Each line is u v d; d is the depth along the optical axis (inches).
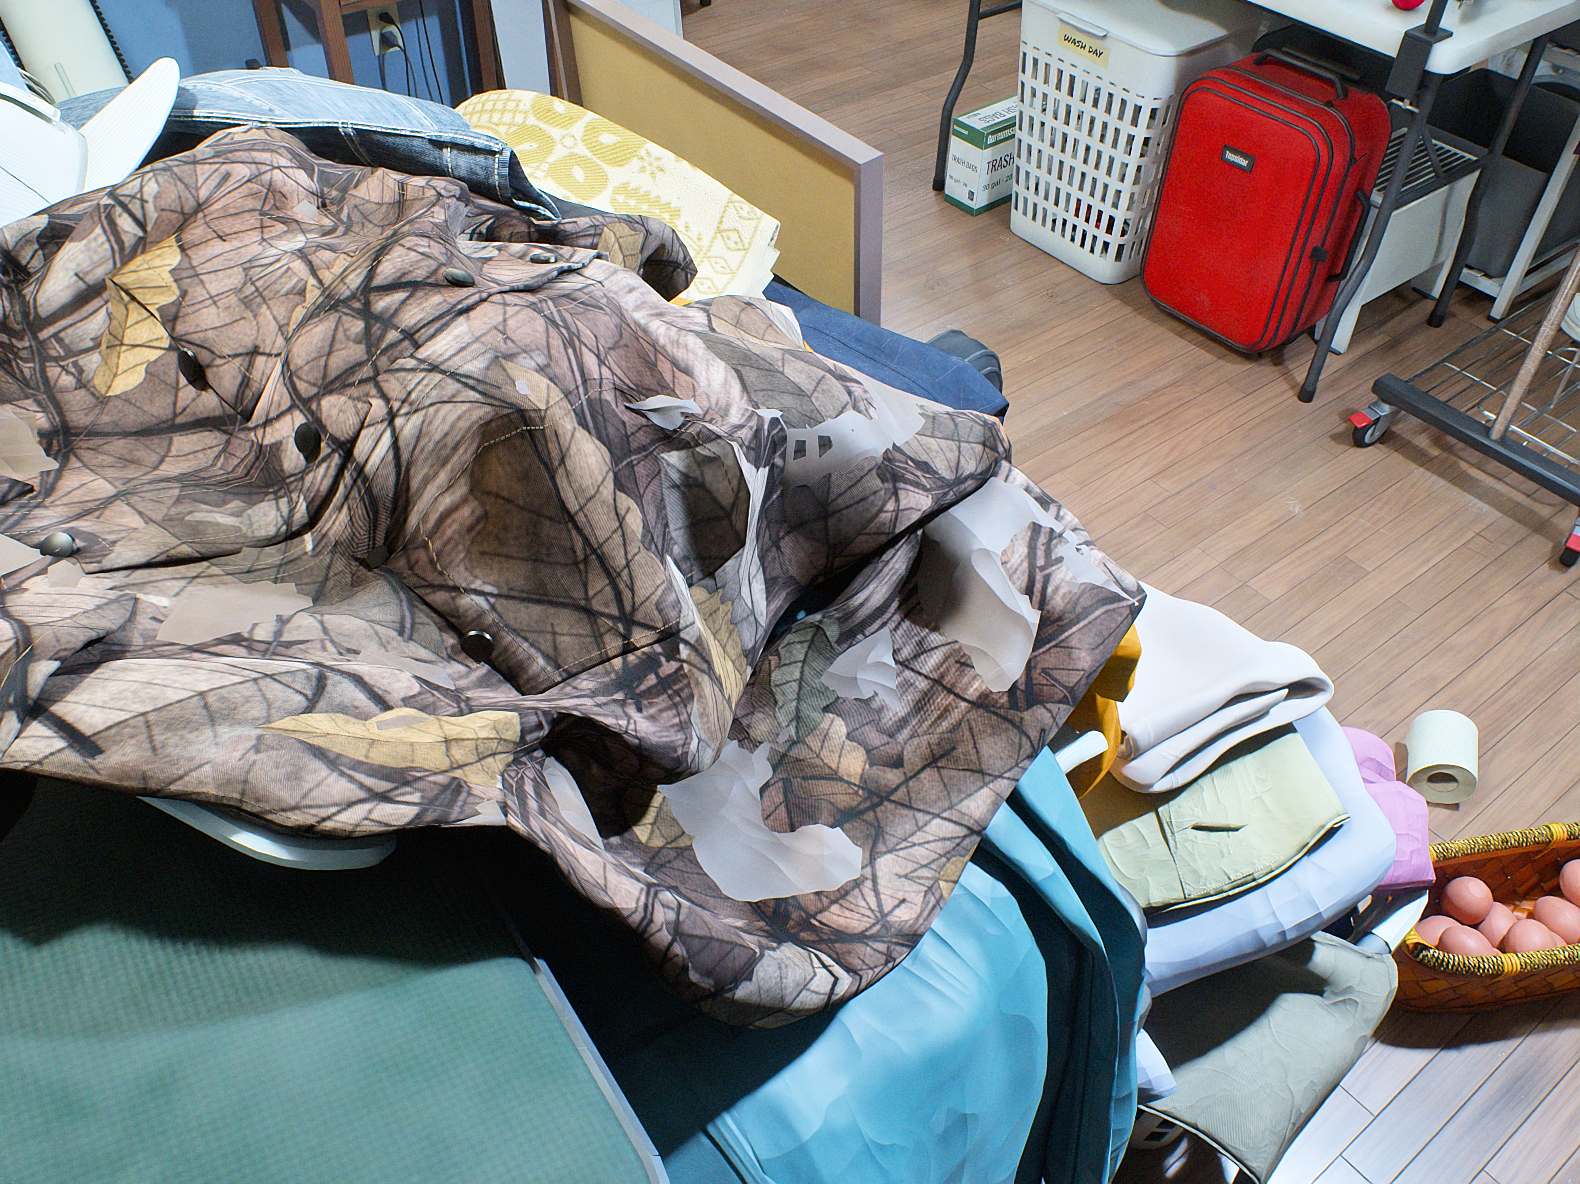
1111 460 99.77
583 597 24.05
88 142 32.73
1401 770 79.28
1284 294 102.16
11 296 27.26
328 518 23.21
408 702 20.54
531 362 23.36
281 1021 17.27
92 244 27.23
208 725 18.01
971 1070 27.76
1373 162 98.46
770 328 31.93
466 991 17.98
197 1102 16.22
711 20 157.68
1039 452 100.21
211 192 27.55
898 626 30.86
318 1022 17.32
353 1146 16.00
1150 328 112.84
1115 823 51.27
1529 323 115.16
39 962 17.55
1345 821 49.75
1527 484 99.17
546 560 23.57
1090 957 32.26
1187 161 102.94
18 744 17.34
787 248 63.13
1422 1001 67.02
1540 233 109.03
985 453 31.90
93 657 19.18
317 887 19.11
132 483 23.85
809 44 153.48
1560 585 91.33
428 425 22.60
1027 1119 31.06
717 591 26.89
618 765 23.61
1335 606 89.19
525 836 18.18
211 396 25.04
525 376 23.17
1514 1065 66.07
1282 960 52.96
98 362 26.38
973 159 122.44
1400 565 92.32
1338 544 93.70
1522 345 112.65
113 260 27.14
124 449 24.87
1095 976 32.46
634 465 24.72
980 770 29.01
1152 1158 62.22
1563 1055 66.52
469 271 25.38
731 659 27.33
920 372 57.79
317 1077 16.68
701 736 24.86
